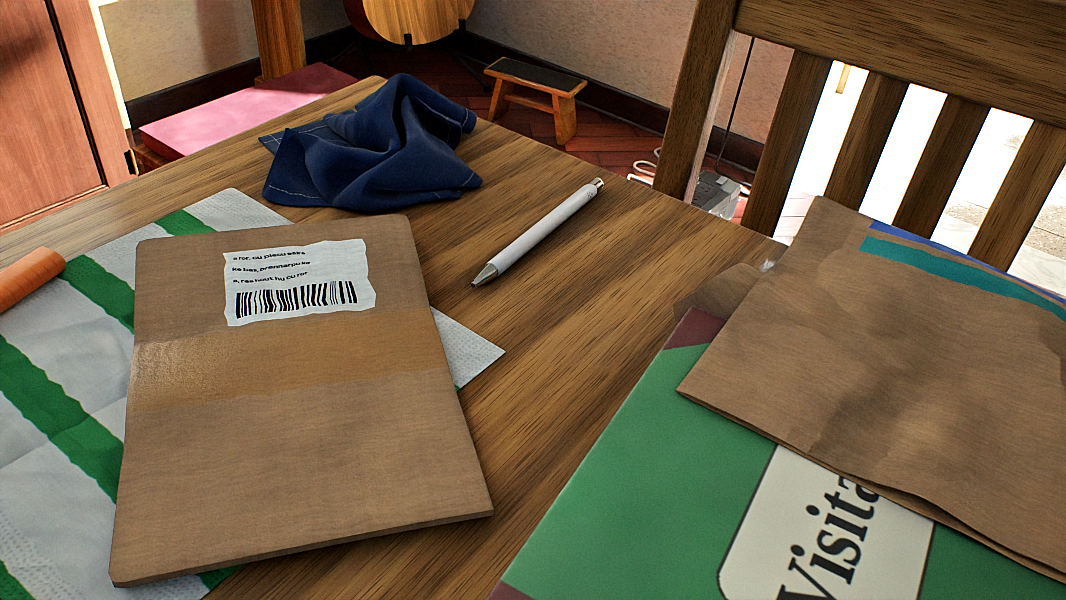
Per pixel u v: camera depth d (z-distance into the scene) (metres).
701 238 0.521
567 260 0.494
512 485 0.363
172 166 0.546
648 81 2.152
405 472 0.354
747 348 0.394
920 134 2.305
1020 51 0.538
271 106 1.828
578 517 0.319
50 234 0.481
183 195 0.521
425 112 0.572
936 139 0.591
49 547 0.324
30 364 0.399
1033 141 0.557
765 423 0.358
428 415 0.383
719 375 0.380
